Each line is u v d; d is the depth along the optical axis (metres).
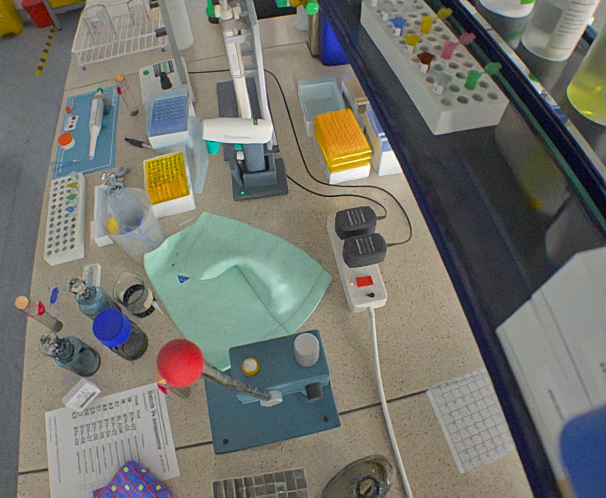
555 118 0.344
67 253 0.710
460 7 0.441
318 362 0.433
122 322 0.560
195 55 1.041
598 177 0.309
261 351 0.440
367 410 0.594
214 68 1.007
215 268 0.693
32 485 0.538
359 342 0.647
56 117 2.281
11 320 1.630
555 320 0.198
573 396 0.190
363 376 0.620
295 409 0.582
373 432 0.578
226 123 0.662
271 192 0.780
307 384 0.437
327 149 0.753
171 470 0.554
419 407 0.593
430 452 0.560
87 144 0.882
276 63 1.008
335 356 0.637
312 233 0.749
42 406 0.598
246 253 0.716
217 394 0.595
